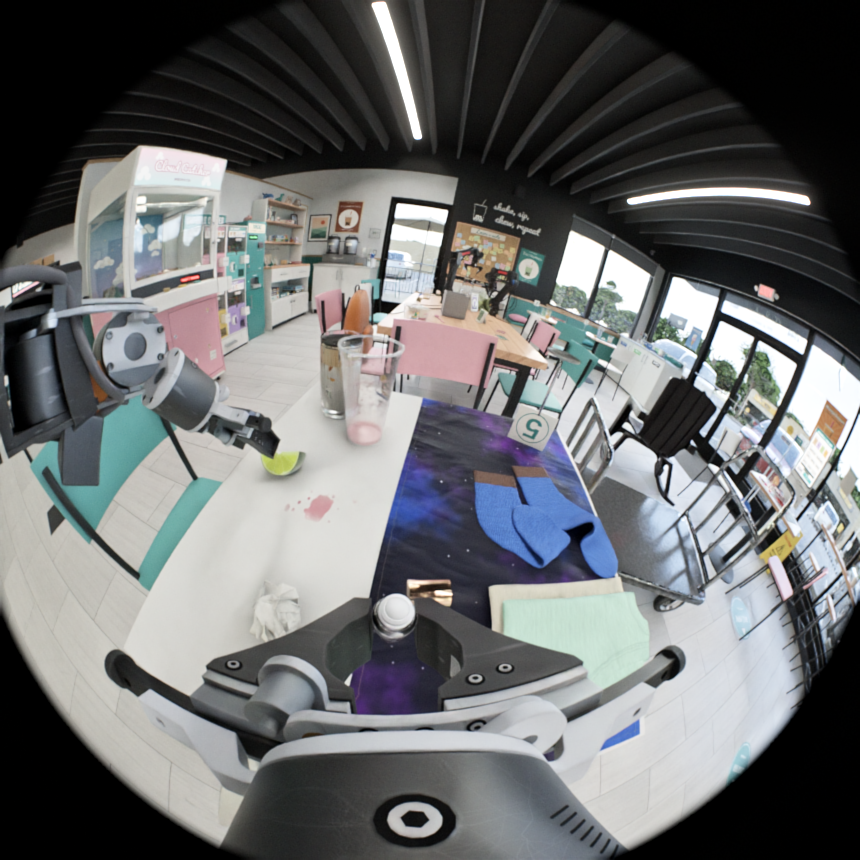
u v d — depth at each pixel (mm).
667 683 494
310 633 70
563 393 2998
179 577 179
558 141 1542
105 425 276
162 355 120
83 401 57
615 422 2024
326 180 2934
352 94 1029
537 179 2763
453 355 969
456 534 321
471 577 274
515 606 230
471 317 1675
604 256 3414
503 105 1084
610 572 288
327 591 231
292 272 3028
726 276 1746
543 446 502
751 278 1244
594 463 1868
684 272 2693
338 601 225
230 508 274
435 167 2830
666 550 853
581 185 2407
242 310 2251
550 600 234
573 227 3187
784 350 984
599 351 4538
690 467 2258
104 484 264
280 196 2209
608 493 1137
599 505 1055
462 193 3109
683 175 828
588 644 194
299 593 221
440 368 988
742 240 880
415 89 1120
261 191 1968
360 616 91
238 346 2438
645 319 3938
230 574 210
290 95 867
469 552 302
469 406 2192
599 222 3021
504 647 65
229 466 1184
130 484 842
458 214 3353
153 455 1053
